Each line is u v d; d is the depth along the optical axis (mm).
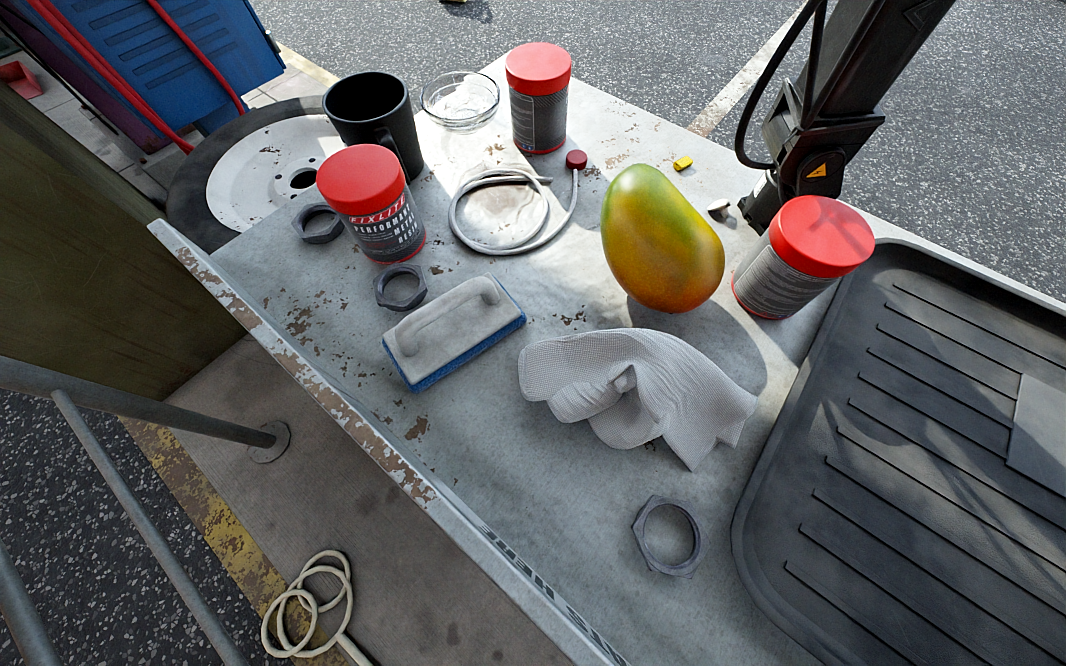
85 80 1161
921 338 361
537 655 873
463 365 357
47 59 1086
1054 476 303
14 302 782
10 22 1008
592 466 315
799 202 321
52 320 845
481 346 351
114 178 1201
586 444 323
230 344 1227
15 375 552
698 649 260
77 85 1154
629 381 281
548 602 225
